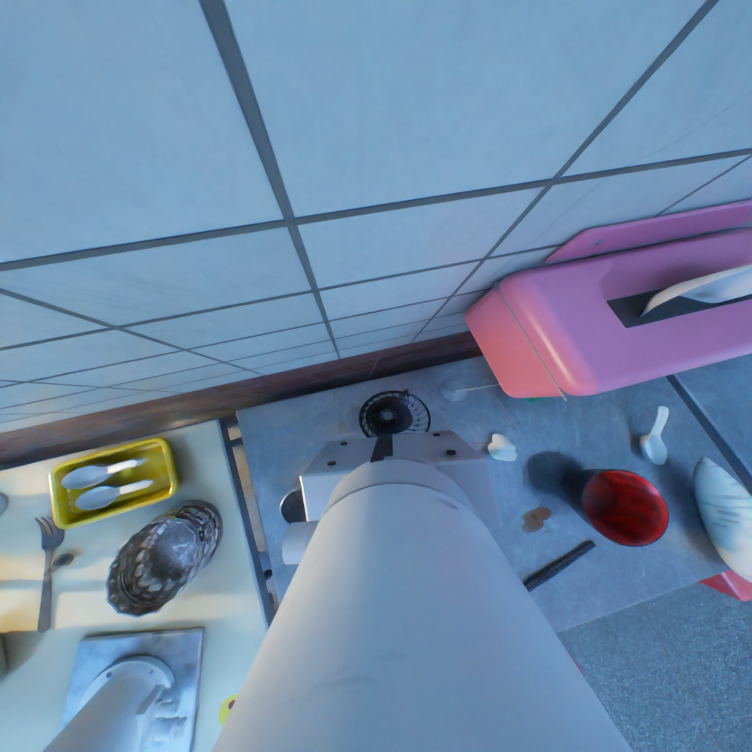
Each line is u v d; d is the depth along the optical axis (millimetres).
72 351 132
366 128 59
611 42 53
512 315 169
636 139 81
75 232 67
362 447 192
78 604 378
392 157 67
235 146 56
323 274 116
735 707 919
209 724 346
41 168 51
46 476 426
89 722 290
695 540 439
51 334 112
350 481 115
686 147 91
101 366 162
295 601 58
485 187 86
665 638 970
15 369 137
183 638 364
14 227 62
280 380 381
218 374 254
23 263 73
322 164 65
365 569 57
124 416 367
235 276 102
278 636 50
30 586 382
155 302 107
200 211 70
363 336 243
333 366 370
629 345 145
